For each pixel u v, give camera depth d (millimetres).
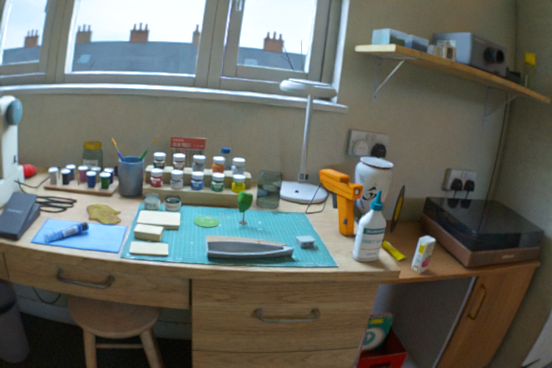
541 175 1224
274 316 814
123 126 1215
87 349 887
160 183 1016
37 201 859
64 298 1370
